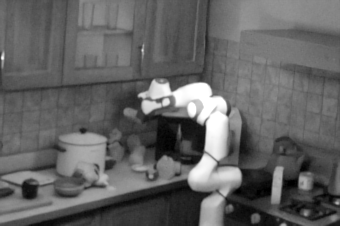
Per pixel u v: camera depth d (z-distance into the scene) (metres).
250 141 5.020
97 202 3.888
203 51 4.718
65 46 3.970
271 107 4.916
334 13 4.627
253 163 4.809
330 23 4.645
